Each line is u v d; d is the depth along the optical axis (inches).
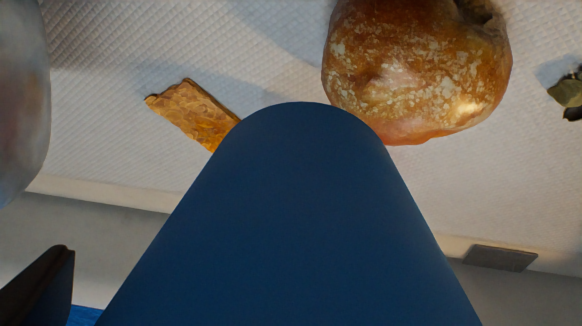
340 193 3.26
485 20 9.63
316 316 2.22
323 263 2.57
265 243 2.75
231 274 2.51
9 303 2.26
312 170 3.56
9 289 2.33
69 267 2.72
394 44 9.05
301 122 4.45
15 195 9.51
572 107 11.98
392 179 3.82
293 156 3.79
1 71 8.20
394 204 3.32
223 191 3.38
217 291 2.40
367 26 9.27
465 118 9.84
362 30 9.35
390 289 2.40
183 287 2.45
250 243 2.75
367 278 2.47
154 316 2.29
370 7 9.28
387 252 2.70
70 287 2.82
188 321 2.22
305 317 2.21
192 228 3.00
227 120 14.73
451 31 9.06
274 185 3.37
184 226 3.07
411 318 2.23
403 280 2.49
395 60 9.12
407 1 9.03
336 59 9.96
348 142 4.14
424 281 2.55
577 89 11.11
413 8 8.99
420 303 2.35
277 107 4.90
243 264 2.58
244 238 2.80
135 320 2.29
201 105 14.31
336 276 2.47
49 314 2.56
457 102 9.48
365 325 2.17
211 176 3.75
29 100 9.12
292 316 2.22
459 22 9.26
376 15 9.19
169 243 2.93
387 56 9.14
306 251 2.67
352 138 4.26
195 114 14.75
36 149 9.77
